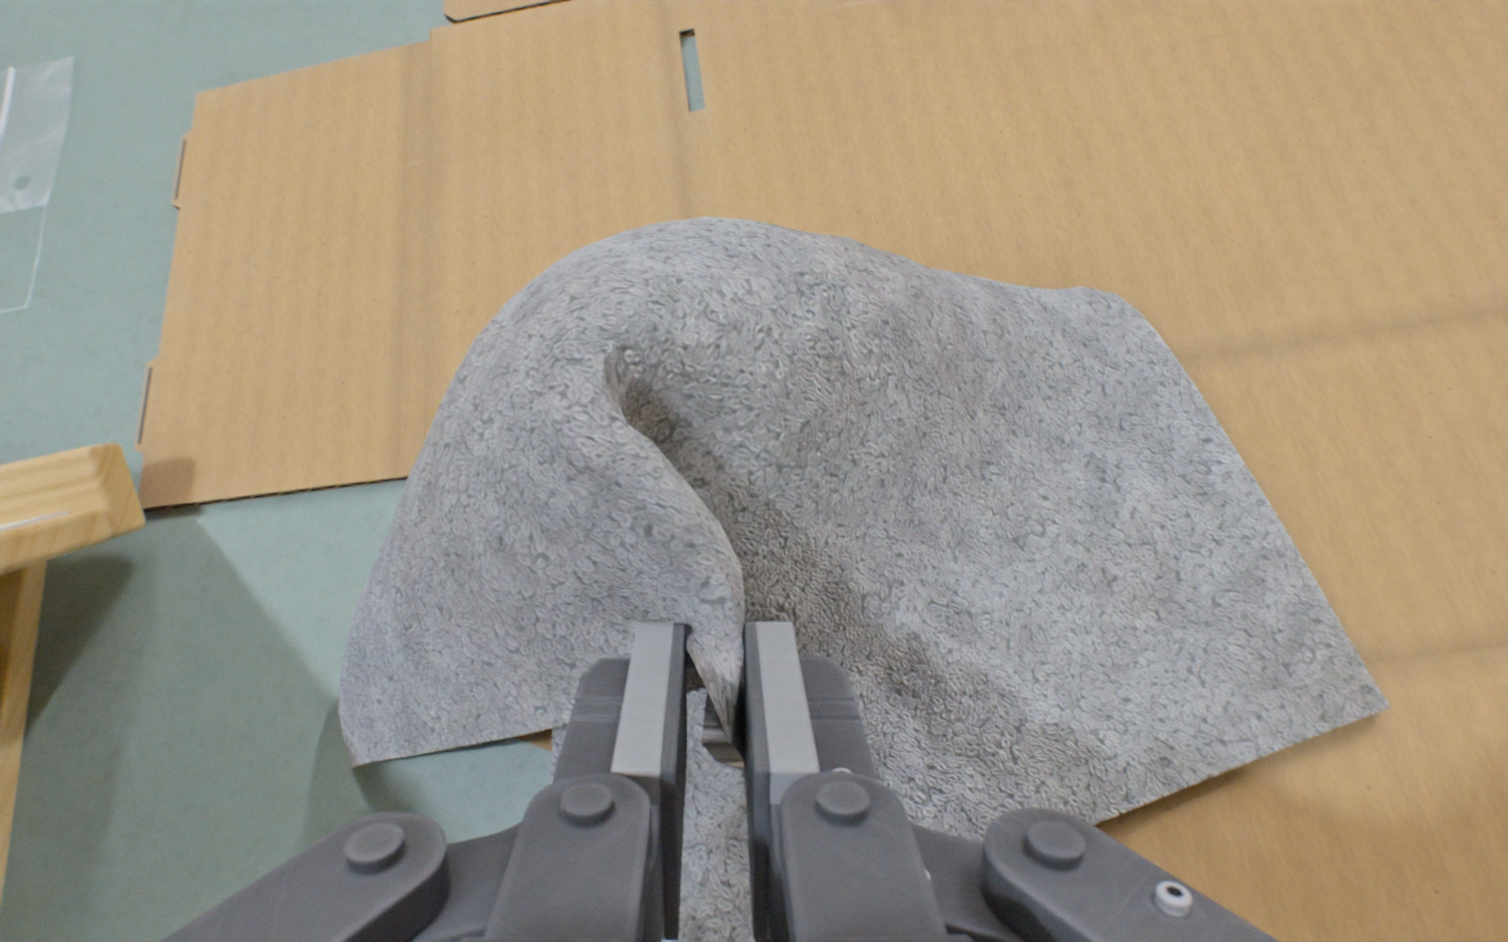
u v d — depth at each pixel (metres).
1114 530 0.188
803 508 0.149
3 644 0.213
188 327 0.246
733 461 0.140
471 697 0.150
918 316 0.162
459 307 0.237
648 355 0.125
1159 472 0.192
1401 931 0.160
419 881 0.075
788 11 0.261
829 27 0.257
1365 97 0.226
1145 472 0.192
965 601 0.176
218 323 0.245
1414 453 0.191
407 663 0.161
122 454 0.214
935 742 0.172
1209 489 0.190
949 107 0.241
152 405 0.238
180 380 0.240
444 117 0.263
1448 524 0.185
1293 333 0.205
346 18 0.288
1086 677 0.178
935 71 0.246
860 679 0.168
